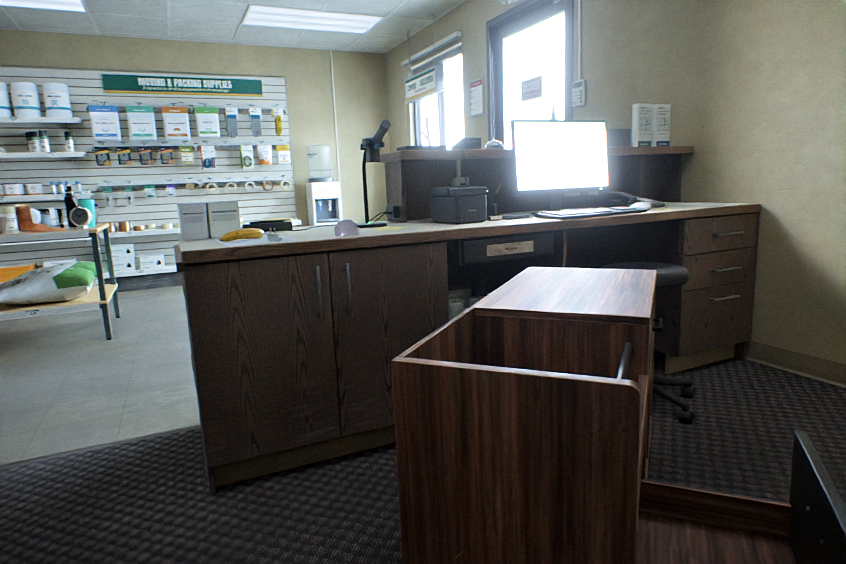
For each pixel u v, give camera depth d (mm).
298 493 1672
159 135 5556
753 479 1646
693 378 2468
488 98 4518
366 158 2026
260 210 6076
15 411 2412
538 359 1229
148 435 2110
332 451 1878
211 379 1607
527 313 1220
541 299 1320
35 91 4921
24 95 4845
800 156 2364
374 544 1420
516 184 2251
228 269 1584
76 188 5186
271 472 1797
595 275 1607
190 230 1860
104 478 1808
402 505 957
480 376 853
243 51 5793
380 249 1774
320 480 1741
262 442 1698
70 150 5137
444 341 1102
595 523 820
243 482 1748
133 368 2940
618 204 2582
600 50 3348
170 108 5406
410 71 5591
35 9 4464
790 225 2434
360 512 1562
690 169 2866
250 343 1640
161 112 5546
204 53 5641
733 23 2569
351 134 6407
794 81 2352
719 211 2418
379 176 6625
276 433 1713
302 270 1676
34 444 2080
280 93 5992
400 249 1803
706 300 2473
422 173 2425
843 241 2249
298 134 6152
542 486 844
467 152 2273
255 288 1624
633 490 788
